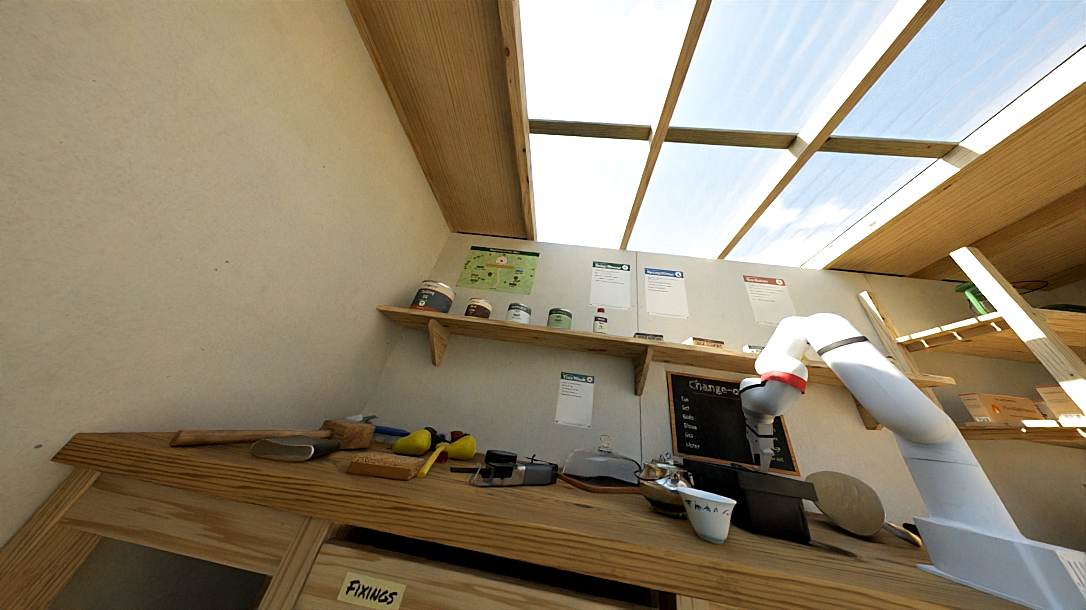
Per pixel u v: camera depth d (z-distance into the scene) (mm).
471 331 1045
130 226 422
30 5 329
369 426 627
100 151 388
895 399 428
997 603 317
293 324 688
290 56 609
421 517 336
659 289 1229
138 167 422
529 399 981
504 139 1045
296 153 646
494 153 1101
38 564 357
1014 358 1000
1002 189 935
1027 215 995
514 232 1482
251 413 619
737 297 1200
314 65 662
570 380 1015
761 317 1144
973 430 831
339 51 721
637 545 319
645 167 986
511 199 1290
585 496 520
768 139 919
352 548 346
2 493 348
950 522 396
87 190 382
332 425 605
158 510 372
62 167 361
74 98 364
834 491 590
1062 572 312
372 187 887
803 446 888
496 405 972
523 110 895
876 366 460
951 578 373
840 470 851
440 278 1284
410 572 332
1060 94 676
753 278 1253
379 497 348
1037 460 857
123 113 403
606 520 390
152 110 429
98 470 369
